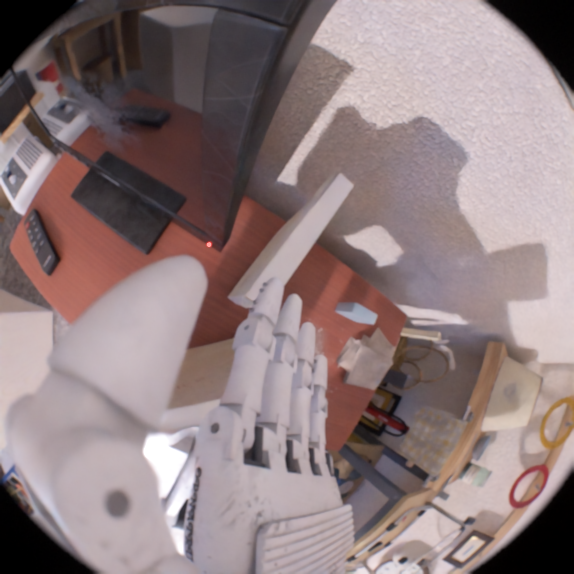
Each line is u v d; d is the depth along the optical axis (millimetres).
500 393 309
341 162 286
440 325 590
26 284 545
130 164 145
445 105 119
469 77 70
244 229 366
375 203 327
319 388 115
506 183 135
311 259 402
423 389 779
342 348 409
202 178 115
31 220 197
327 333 401
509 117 70
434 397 699
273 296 105
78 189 249
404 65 105
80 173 260
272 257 164
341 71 149
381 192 297
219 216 159
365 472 445
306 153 304
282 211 513
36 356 449
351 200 354
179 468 453
